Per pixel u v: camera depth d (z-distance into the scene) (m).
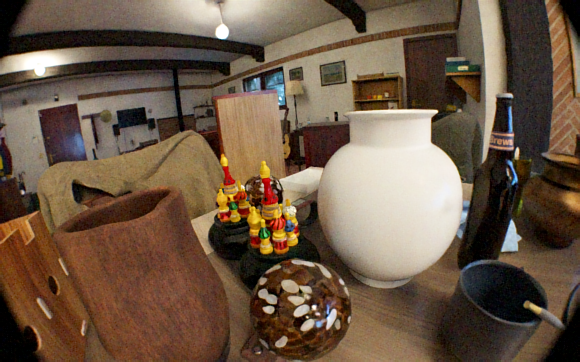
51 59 2.017
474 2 0.958
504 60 0.887
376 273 0.206
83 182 0.353
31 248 0.126
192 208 0.636
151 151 0.511
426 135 0.198
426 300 0.208
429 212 0.167
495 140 0.183
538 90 0.732
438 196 0.168
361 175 0.197
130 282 0.098
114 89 3.900
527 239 0.244
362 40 3.025
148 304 0.104
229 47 3.685
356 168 0.205
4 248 0.086
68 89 3.069
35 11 0.993
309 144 1.624
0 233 0.119
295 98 4.226
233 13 2.613
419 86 2.741
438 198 0.168
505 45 0.844
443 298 0.203
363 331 0.188
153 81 4.630
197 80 5.621
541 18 0.584
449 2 2.046
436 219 0.168
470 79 1.219
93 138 3.678
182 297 0.122
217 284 0.167
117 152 4.162
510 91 0.862
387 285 0.239
